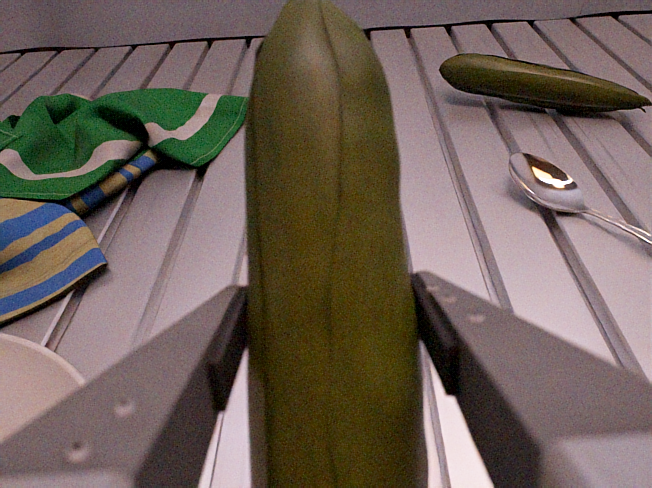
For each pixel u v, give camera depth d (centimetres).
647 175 32.3
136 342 25.4
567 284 25.7
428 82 45.9
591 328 23.5
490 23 74.0
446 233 29.3
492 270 27.6
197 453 6.2
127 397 5.7
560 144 35.8
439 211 31.0
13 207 29.2
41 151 35.8
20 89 50.8
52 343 25.9
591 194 31.2
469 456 19.3
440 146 36.8
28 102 48.1
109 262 29.5
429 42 52.8
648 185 31.5
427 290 8.6
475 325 7.0
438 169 34.5
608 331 24.2
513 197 31.5
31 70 54.7
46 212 29.7
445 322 7.6
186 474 5.7
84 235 29.6
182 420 5.7
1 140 34.1
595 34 51.3
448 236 29.1
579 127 37.4
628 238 27.9
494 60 38.9
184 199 34.0
